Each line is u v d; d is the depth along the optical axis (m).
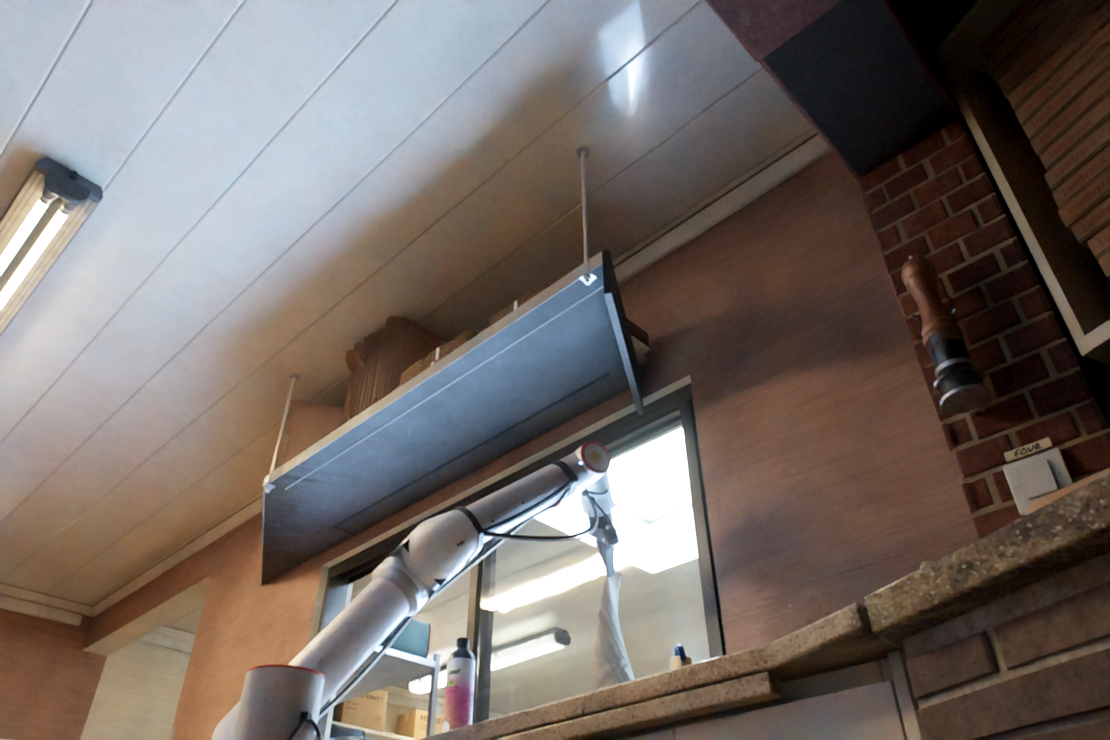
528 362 2.221
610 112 2.129
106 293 2.685
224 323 2.809
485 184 2.318
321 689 1.225
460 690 1.498
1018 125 1.718
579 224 2.441
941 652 0.782
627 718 1.060
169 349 2.924
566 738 1.119
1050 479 1.232
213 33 1.949
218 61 2.010
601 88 2.072
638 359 2.274
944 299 1.520
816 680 0.957
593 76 2.045
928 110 1.664
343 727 3.560
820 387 1.863
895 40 1.539
